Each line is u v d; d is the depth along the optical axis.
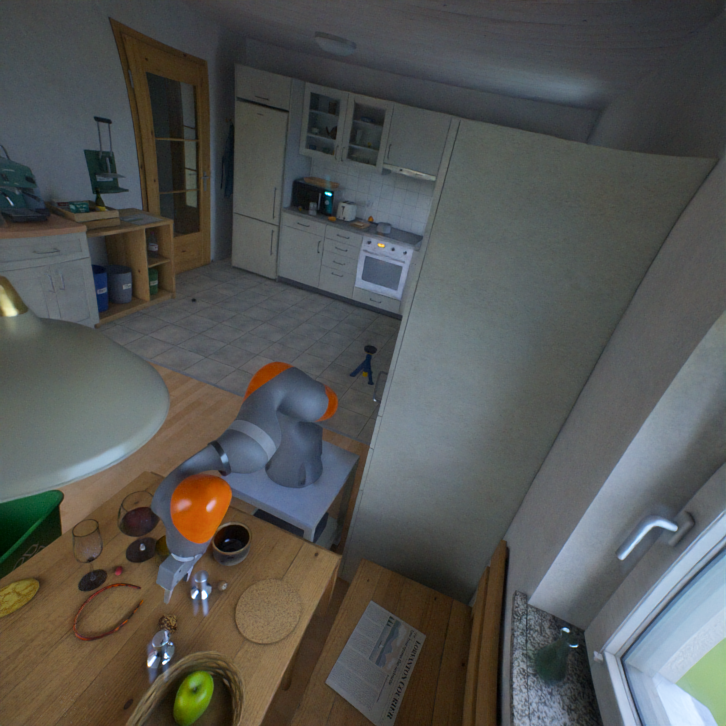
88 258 3.334
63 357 0.579
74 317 3.400
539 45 2.072
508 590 1.332
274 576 1.337
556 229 1.135
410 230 5.189
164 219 4.068
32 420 0.535
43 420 0.540
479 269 1.241
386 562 1.916
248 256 5.367
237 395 3.295
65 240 3.135
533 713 0.923
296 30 3.335
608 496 0.913
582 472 1.053
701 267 0.837
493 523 1.623
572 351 1.255
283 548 1.423
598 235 1.110
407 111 4.364
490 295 1.262
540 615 1.098
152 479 1.561
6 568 1.572
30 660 1.104
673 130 1.434
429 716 1.379
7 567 1.574
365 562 1.777
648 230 1.072
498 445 1.471
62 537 1.329
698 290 0.811
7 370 0.541
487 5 1.665
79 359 0.591
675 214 1.044
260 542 1.426
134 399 0.632
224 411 3.107
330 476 1.846
